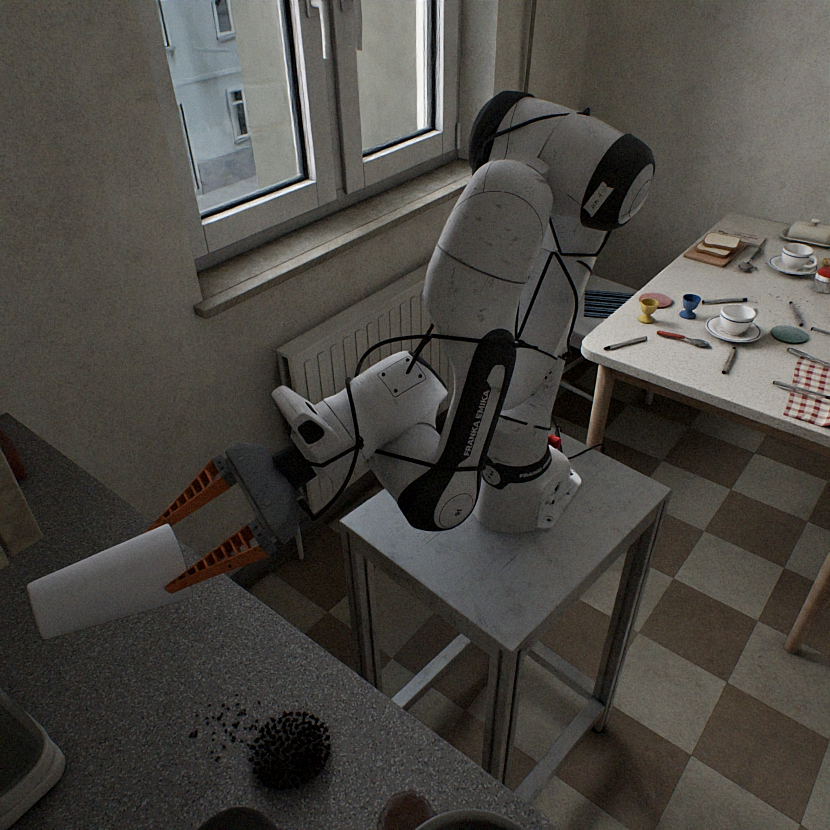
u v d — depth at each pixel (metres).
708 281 2.125
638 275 2.910
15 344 1.353
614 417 2.826
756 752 1.752
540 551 1.195
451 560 1.182
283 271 1.774
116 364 1.542
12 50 1.170
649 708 1.845
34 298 1.348
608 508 1.273
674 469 2.576
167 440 1.734
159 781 0.817
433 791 0.802
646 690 1.886
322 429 0.773
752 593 2.132
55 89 1.242
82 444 1.550
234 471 0.844
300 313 1.937
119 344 1.529
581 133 0.758
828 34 2.142
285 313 1.891
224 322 1.737
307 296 1.934
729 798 1.667
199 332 1.687
